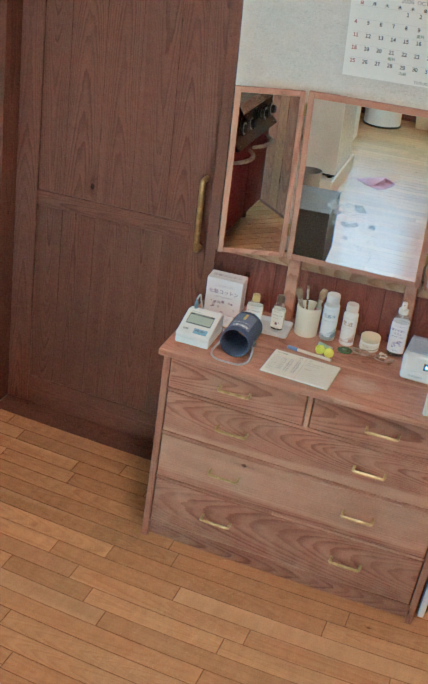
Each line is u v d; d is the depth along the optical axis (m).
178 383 2.889
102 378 3.699
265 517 2.849
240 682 2.482
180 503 3.006
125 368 3.629
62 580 2.900
